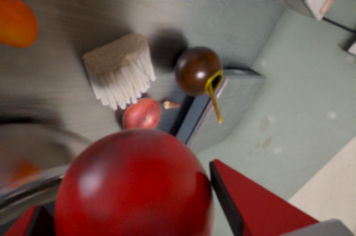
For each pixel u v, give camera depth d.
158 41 0.340
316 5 0.335
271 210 0.070
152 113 0.412
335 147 0.600
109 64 0.257
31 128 0.222
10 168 0.169
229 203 0.075
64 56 0.250
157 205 0.068
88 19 0.243
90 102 0.320
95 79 0.270
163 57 0.372
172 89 0.453
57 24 0.224
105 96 0.297
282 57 0.637
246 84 0.555
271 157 0.715
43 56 0.234
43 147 0.199
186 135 0.558
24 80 0.235
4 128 0.212
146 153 0.078
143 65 0.306
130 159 0.075
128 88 0.302
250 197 0.075
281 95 0.659
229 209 0.076
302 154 0.655
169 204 0.070
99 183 0.070
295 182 0.684
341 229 0.060
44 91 0.259
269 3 0.517
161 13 0.310
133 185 0.069
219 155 0.835
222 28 0.443
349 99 0.561
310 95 0.613
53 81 0.259
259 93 0.698
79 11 0.231
